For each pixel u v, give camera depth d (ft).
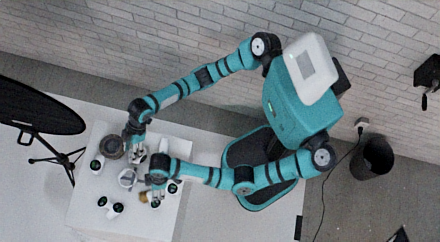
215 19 5.738
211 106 8.638
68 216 4.857
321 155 4.423
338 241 8.845
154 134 5.475
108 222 4.992
